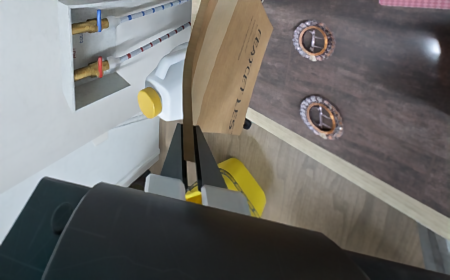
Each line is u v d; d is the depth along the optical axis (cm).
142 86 58.4
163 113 27.1
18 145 37.8
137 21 53.5
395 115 23.1
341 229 90.8
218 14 12.0
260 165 119.9
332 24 27.0
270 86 34.4
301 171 102.2
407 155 22.6
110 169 167.5
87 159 150.3
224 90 15.8
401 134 22.9
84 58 43.8
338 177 90.2
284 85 32.6
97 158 156.5
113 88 42.6
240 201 6.1
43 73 39.0
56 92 41.3
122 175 178.3
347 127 26.6
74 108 35.4
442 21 20.1
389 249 79.0
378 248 81.5
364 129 25.3
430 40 20.8
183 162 8.2
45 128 40.9
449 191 20.6
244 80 19.6
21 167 38.8
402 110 22.7
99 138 56.7
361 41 24.9
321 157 29.5
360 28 24.9
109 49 47.9
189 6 68.5
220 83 14.9
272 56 33.7
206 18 9.5
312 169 98.2
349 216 88.2
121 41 50.9
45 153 41.6
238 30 16.5
